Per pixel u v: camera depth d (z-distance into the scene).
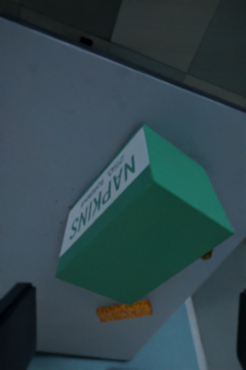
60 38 0.258
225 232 0.254
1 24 0.245
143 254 0.271
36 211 0.390
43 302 0.547
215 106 0.301
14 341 0.089
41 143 0.322
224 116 0.308
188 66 0.967
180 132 0.319
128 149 0.300
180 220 0.242
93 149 0.330
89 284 0.301
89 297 0.541
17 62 0.266
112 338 0.662
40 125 0.308
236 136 0.325
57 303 0.551
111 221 0.241
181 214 0.238
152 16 0.869
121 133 0.317
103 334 0.646
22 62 0.266
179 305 0.572
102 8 0.851
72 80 0.278
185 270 0.494
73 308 0.565
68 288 0.518
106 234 0.251
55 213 0.394
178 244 0.263
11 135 0.314
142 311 0.554
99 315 0.559
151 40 0.912
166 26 0.887
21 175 0.350
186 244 0.263
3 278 0.491
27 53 0.261
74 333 0.638
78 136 0.318
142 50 0.930
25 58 0.264
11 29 0.248
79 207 0.347
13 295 0.095
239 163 0.350
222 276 0.911
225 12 0.869
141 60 0.950
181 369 0.824
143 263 0.280
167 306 0.573
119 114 0.303
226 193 0.381
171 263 0.282
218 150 0.336
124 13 0.861
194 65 0.966
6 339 0.083
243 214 0.408
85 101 0.292
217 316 0.882
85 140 0.322
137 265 0.282
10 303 0.090
